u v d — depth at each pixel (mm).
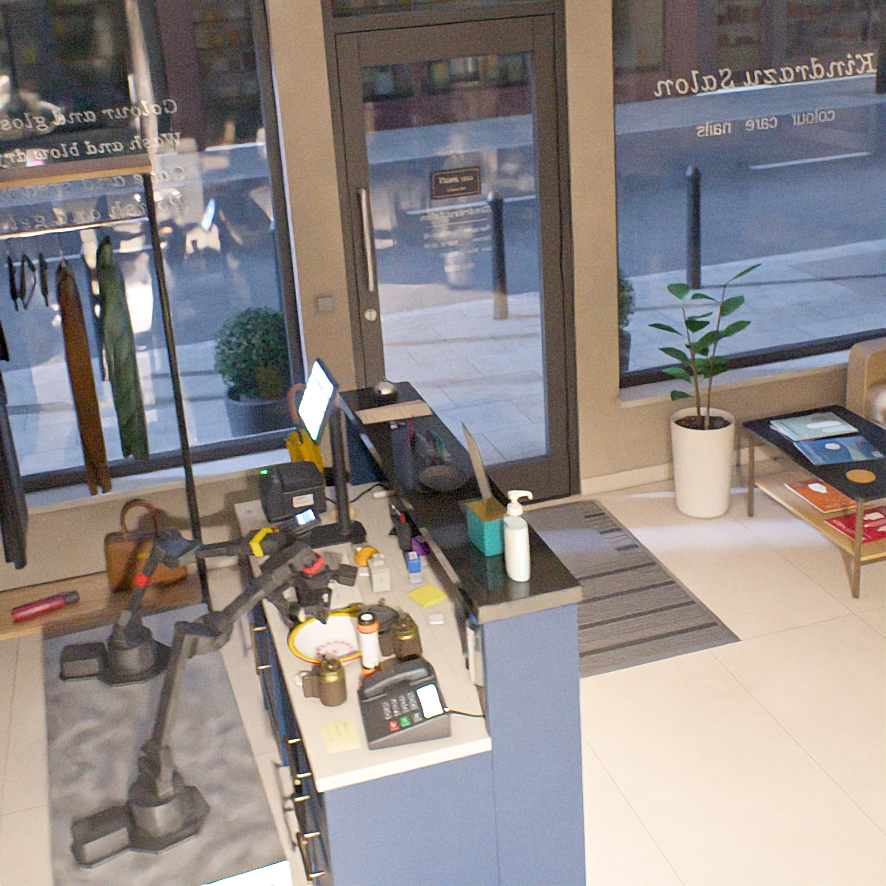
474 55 4586
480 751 2463
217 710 2904
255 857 2405
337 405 4811
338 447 3323
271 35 4347
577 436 5176
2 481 3851
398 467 3066
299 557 2653
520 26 4605
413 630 2732
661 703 3746
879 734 3519
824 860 3054
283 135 4450
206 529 4803
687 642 4057
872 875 2993
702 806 3281
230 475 4687
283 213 4618
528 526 2688
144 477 4698
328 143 4505
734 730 3589
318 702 2628
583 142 4788
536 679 2451
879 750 3450
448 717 2450
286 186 4542
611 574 4544
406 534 3261
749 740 3538
